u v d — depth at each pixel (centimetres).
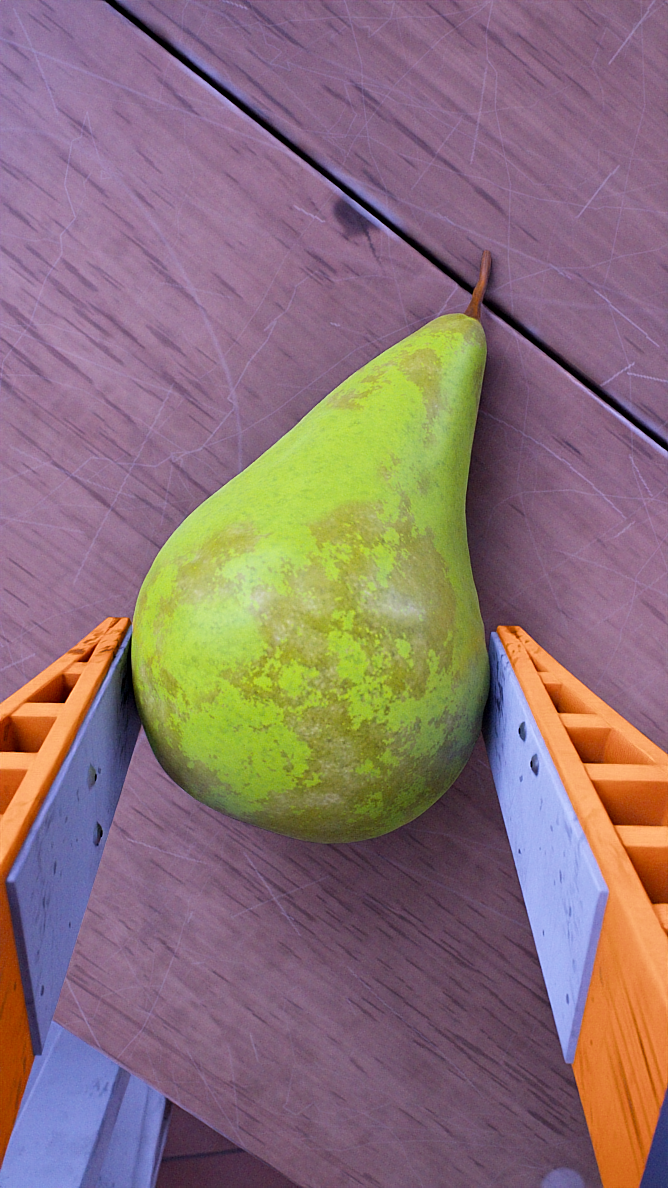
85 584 17.8
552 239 16.8
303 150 16.7
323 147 16.6
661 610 17.9
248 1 16.2
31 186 16.7
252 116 16.9
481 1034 19.2
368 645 12.4
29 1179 33.3
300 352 17.1
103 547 17.7
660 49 16.3
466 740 13.7
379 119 16.5
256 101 16.5
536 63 16.4
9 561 17.7
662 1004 7.7
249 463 17.4
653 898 10.0
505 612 17.9
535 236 16.8
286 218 16.8
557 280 16.9
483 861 18.7
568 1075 19.4
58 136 16.6
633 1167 8.3
